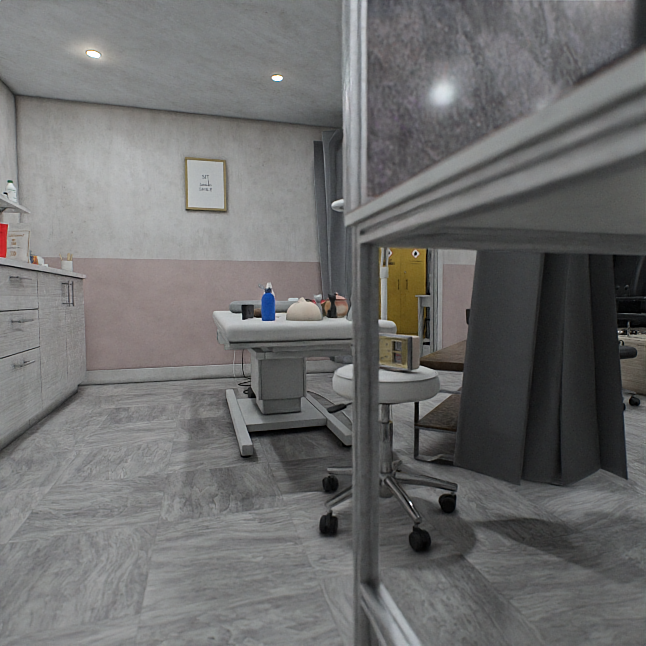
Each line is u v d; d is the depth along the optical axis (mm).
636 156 282
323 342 1713
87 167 3614
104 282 3690
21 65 3019
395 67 794
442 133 827
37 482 1737
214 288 3934
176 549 1268
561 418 1307
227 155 3908
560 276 1277
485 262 1380
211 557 1228
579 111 305
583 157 315
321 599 1055
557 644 915
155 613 1011
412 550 1257
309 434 2329
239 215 3961
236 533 1353
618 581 1116
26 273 2278
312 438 2262
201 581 1124
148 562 1207
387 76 790
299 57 2936
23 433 2366
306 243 4140
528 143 363
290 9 2447
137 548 1274
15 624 979
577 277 1372
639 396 3170
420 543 1237
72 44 2773
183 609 1024
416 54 804
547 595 1065
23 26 2587
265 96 3502
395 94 796
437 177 483
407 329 7586
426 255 8054
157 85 3312
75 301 3162
